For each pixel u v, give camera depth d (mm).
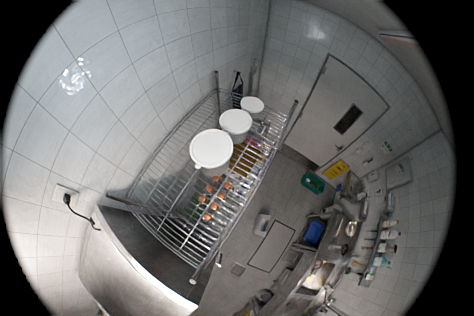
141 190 658
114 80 224
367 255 588
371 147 937
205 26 333
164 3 113
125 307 162
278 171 2330
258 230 1724
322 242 1109
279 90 1381
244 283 1624
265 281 1619
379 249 422
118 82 243
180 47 350
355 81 581
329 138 1445
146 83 355
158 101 473
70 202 198
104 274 211
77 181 230
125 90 291
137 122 432
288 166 2363
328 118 1220
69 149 169
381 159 869
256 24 549
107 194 383
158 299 215
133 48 195
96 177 326
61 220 147
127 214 513
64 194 165
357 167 1367
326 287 783
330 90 904
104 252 253
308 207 2080
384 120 554
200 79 615
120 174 461
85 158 249
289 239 1890
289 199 2148
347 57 452
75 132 175
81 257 208
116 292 188
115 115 311
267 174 2312
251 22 498
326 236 1128
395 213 444
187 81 545
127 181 522
